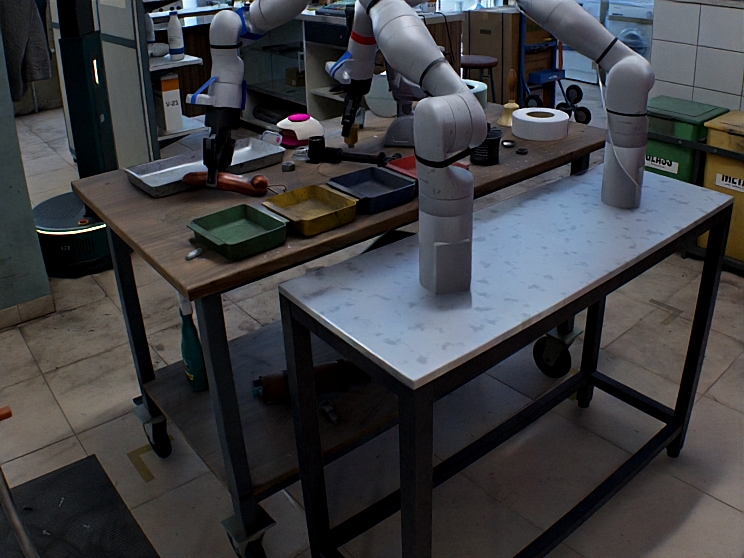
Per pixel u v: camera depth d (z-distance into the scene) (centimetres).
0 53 221.7
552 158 166.0
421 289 115.7
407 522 102.9
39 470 173.6
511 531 157.9
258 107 496.1
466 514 164.0
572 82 664.5
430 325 104.8
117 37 312.3
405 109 173.9
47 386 211.5
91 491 167.1
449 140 105.0
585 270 120.9
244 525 135.5
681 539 150.9
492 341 100.9
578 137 182.5
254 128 506.0
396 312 108.7
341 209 127.0
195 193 146.0
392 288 116.2
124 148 342.1
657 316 252.5
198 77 501.7
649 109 296.0
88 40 272.7
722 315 250.4
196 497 168.6
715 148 272.5
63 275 288.7
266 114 490.9
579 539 154.0
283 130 181.2
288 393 159.8
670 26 316.4
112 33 318.3
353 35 157.5
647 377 216.3
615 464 178.7
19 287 245.9
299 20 418.3
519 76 489.1
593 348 194.5
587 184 162.8
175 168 161.1
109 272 292.3
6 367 220.3
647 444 166.9
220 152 139.6
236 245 113.2
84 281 283.8
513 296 112.8
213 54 138.6
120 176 157.4
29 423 192.7
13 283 243.9
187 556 149.3
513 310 108.5
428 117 104.6
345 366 165.5
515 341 105.4
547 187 161.3
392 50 116.2
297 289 116.1
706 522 155.2
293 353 119.8
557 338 207.5
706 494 164.5
